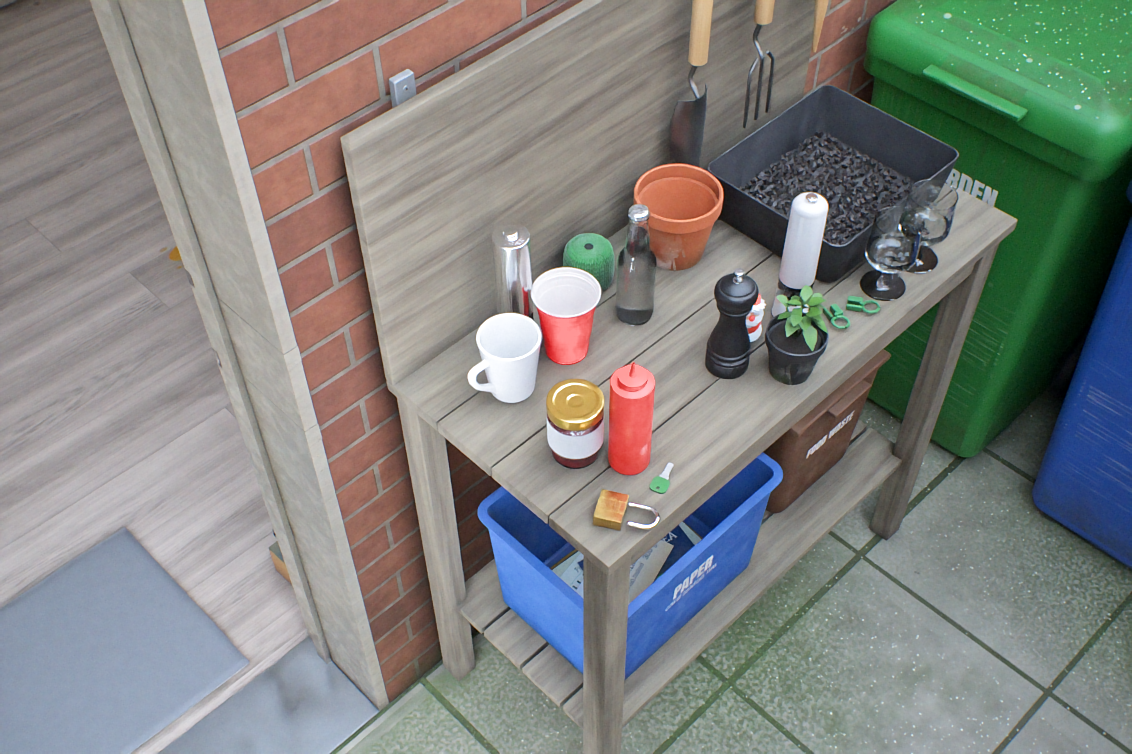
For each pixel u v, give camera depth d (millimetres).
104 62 3675
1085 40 2029
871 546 2560
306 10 1307
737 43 1880
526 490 1615
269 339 1586
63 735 2315
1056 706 2331
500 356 1716
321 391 1675
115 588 2513
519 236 1620
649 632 2024
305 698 2353
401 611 2180
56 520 2630
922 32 2073
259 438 1871
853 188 1964
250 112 1328
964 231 1922
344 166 1471
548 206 1761
